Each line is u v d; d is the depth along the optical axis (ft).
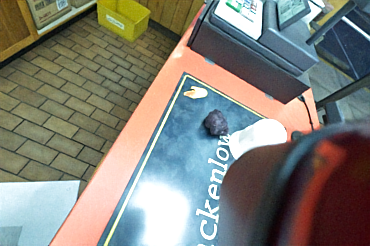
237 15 1.549
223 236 0.207
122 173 1.006
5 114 3.438
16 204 2.855
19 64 4.019
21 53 4.102
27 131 3.446
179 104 1.423
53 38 4.717
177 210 1.022
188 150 1.249
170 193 1.054
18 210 2.830
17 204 2.859
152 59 5.843
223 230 0.210
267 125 1.163
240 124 1.596
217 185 1.205
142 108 1.272
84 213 0.849
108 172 0.980
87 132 3.889
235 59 1.798
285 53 1.639
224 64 1.882
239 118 1.631
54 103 3.908
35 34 3.996
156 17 6.309
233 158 1.374
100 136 3.960
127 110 4.552
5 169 3.042
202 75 1.730
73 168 3.451
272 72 1.790
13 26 3.459
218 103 1.616
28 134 3.429
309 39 1.676
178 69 1.633
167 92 1.442
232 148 1.383
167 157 1.159
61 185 3.211
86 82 4.473
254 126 1.220
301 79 1.804
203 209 1.085
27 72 4.004
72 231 0.801
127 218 0.905
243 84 1.941
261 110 1.839
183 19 6.085
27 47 4.176
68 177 3.347
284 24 1.526
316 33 1.619
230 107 1.656
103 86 4.613
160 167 1.108
